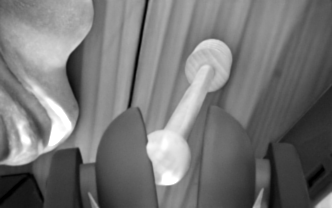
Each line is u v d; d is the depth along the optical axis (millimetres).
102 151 77
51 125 180
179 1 163
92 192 77
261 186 78
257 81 169
